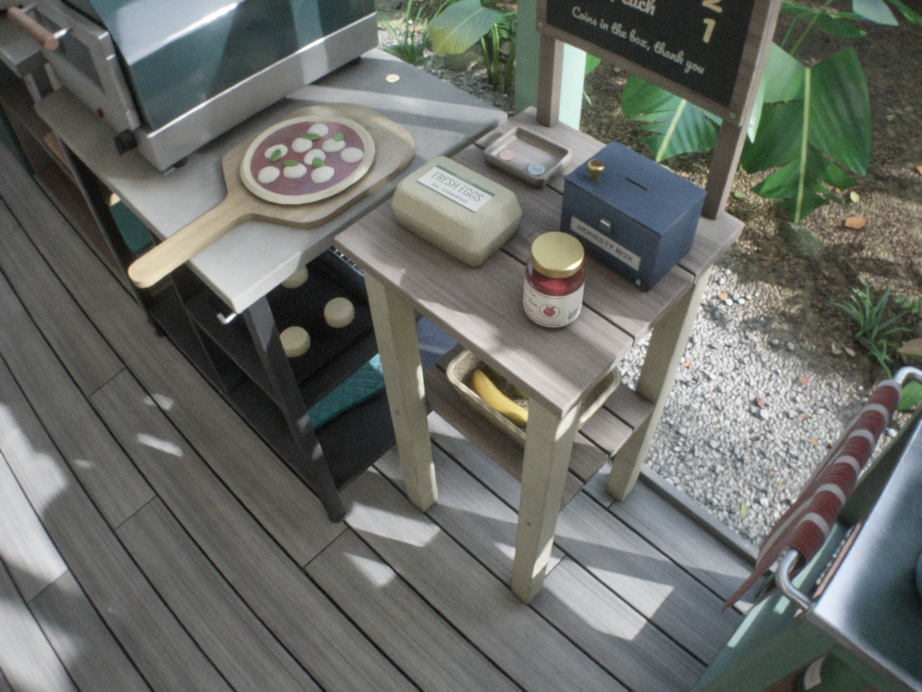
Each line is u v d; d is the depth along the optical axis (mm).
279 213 1071
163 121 1067
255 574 1565
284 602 1526
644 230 857
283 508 1663
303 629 1490
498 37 3061
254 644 1467
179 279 1402
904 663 608
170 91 1045
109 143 1231
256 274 1016
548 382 847
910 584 657
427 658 1451
